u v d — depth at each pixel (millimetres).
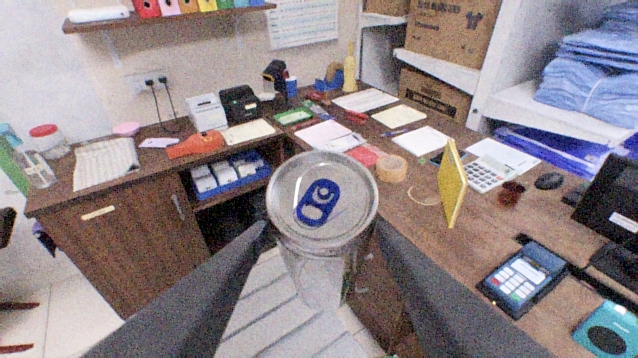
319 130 1317
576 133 1035
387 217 884
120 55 1271
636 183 640
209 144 1196
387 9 1580
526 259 712
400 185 1001
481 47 1253
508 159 1100
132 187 1097
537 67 1380
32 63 1141
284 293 559
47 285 1609
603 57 985
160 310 73
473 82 1288
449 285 86
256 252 128
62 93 1234
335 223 139
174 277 1420
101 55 1238
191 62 1428
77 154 1193
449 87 1448
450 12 1315
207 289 83
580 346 585
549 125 1097
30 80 1162
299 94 1676
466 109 1411
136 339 62
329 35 1689
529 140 1235
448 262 751
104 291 1258
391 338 1127
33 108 1210
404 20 1596
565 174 1019
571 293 674
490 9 1174
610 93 1001
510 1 1064
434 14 1383
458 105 1439
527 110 1141
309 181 153
